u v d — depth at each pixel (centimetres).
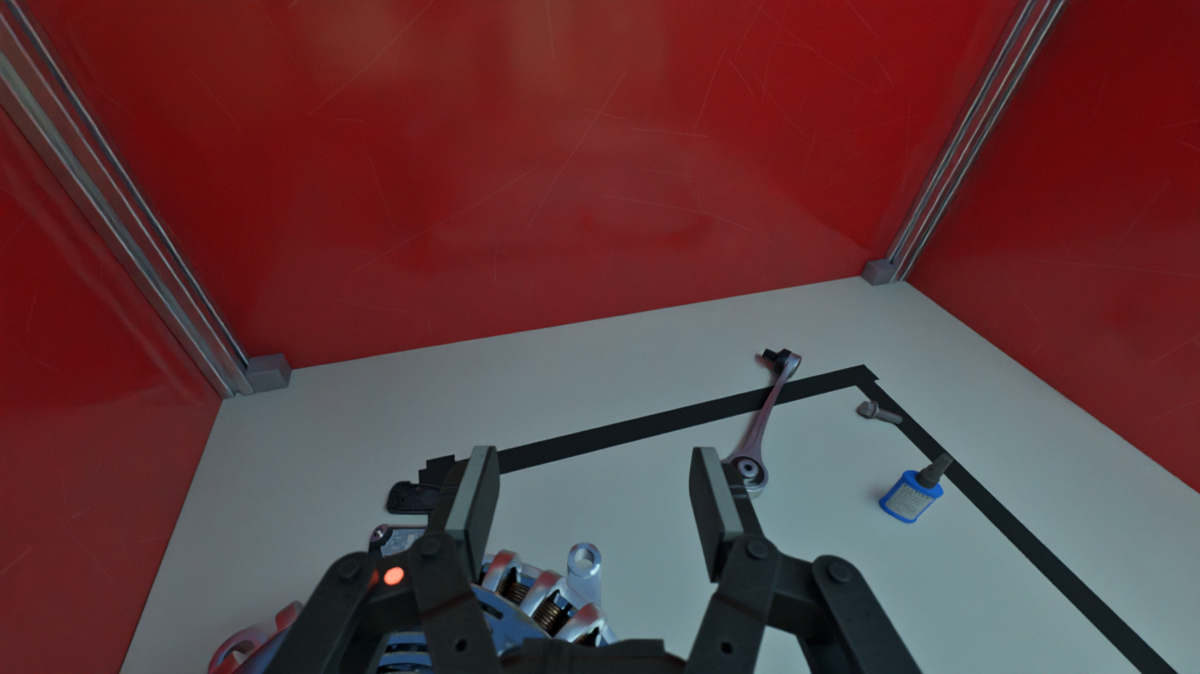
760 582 11.1
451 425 60.7
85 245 44.1
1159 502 56.0
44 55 38.6
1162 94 54.7
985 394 68.5
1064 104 63.4
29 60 36.9
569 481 55.2
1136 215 58.4
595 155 59.7
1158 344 58.4
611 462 57.4
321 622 10.2
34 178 40.0
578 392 65.9
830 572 11.2
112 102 42.9
